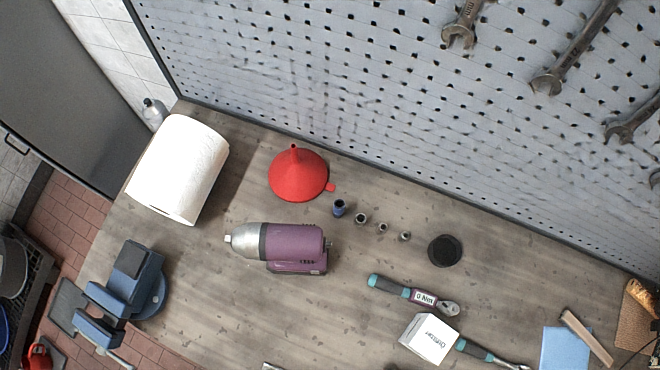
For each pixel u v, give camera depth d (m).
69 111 1.001
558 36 0.343
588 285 0.784
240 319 0.761
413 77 0.545
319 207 0.865
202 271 0.801
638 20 0.244
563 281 0.791
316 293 0.788
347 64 0.616
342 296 0.786
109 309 0.617
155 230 0.836
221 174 0.895
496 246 0.830
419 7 0.410
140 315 0.731
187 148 0.720
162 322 0.751
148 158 0.710
